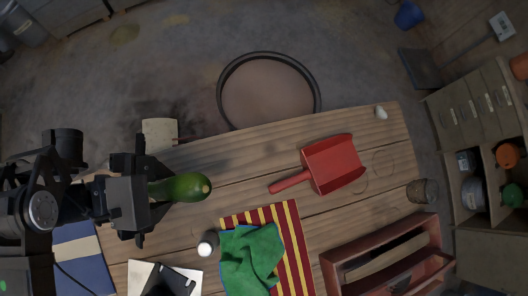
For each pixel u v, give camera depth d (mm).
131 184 237
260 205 593
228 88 1166
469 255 1176
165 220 592
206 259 588
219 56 1491
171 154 598
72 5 1154
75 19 1311
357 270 510
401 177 596
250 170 596
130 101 1480
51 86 1491
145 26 1506
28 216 158
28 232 160
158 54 1494
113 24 1510
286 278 582
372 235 562
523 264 656
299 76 1142
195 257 588
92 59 1497
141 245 371
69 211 247
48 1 990
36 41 1431
